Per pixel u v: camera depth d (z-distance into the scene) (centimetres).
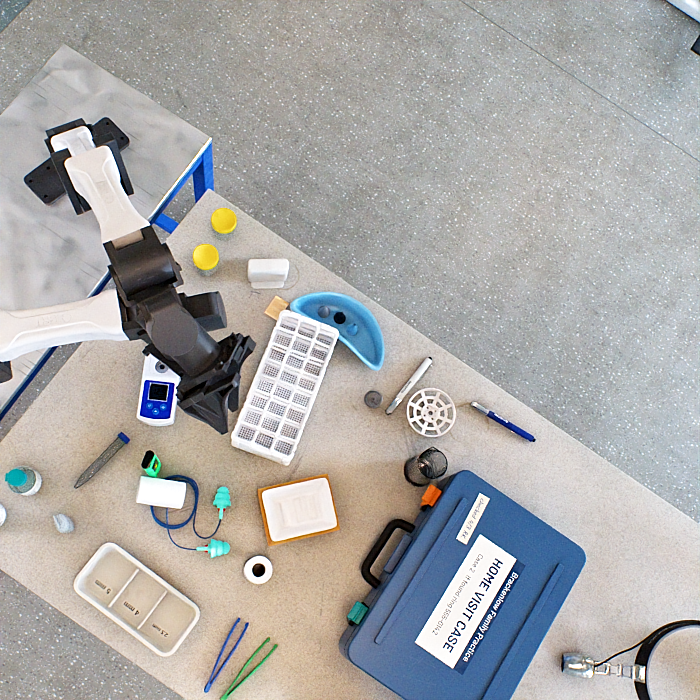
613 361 250.6
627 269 258.7
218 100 253.1
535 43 273.9
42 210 156.3
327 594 145.5
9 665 208.2
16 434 144.7
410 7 270.5
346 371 155.6
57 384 147.7
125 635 139.4
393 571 137.1
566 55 274.4
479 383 158.7
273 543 142.7
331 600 145.4
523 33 274.2
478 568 137.8
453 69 267.2
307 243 246.0
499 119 265.1
